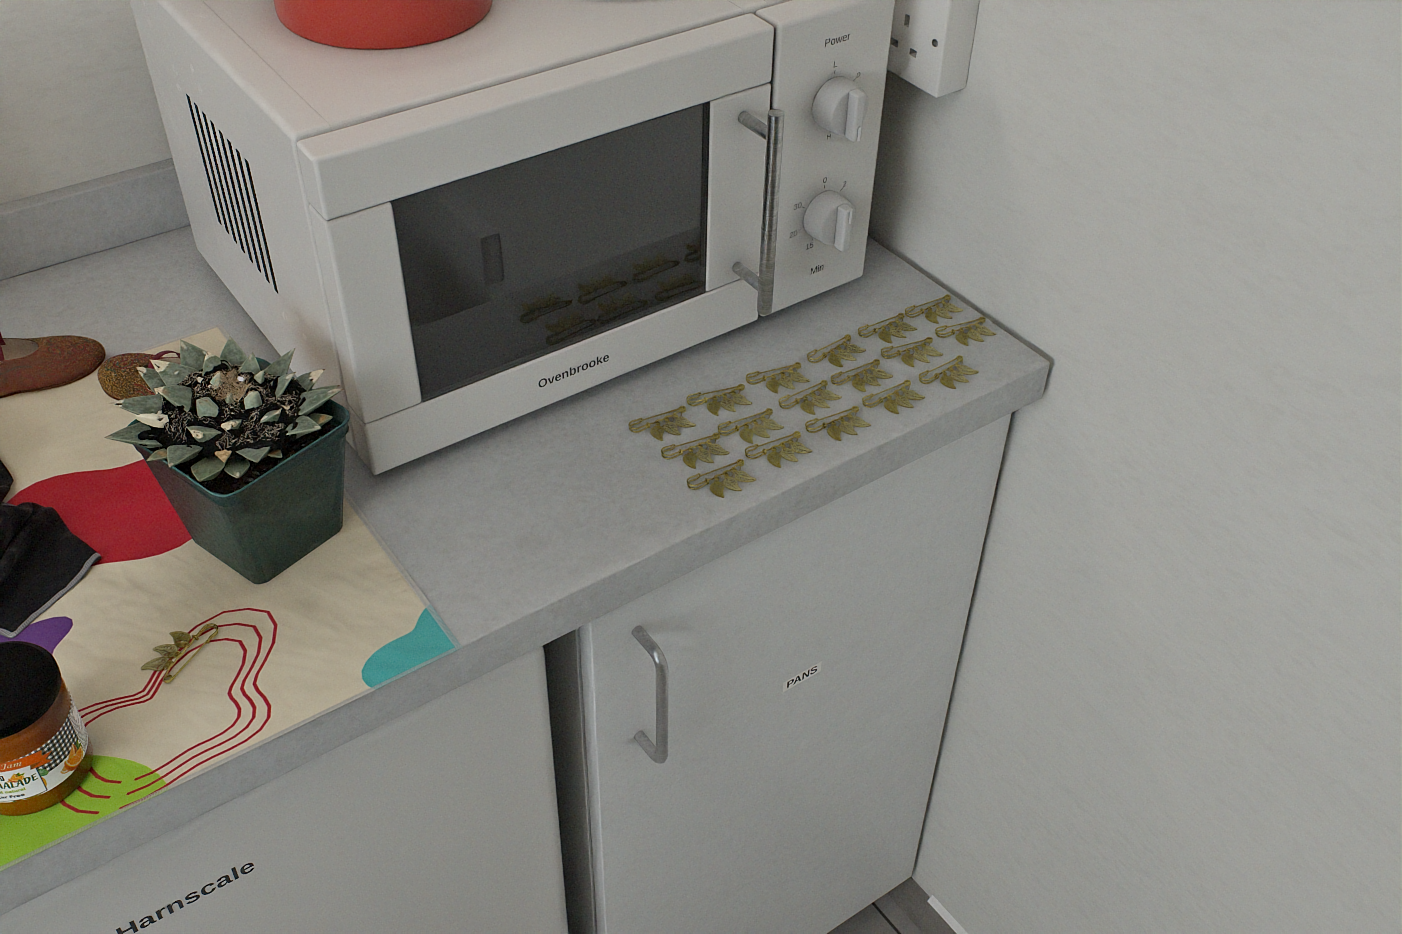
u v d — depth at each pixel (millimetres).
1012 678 1356
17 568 923
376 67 904
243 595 915
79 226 1193
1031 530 1244
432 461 1020
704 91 964
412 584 925
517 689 982
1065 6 988
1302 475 970
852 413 1071
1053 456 1181
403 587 923
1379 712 994
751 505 991
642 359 1080
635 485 1004
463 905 1101
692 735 1173
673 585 1032
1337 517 959
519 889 1137
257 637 888
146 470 1005
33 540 935
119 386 1052
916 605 1281
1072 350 1113
